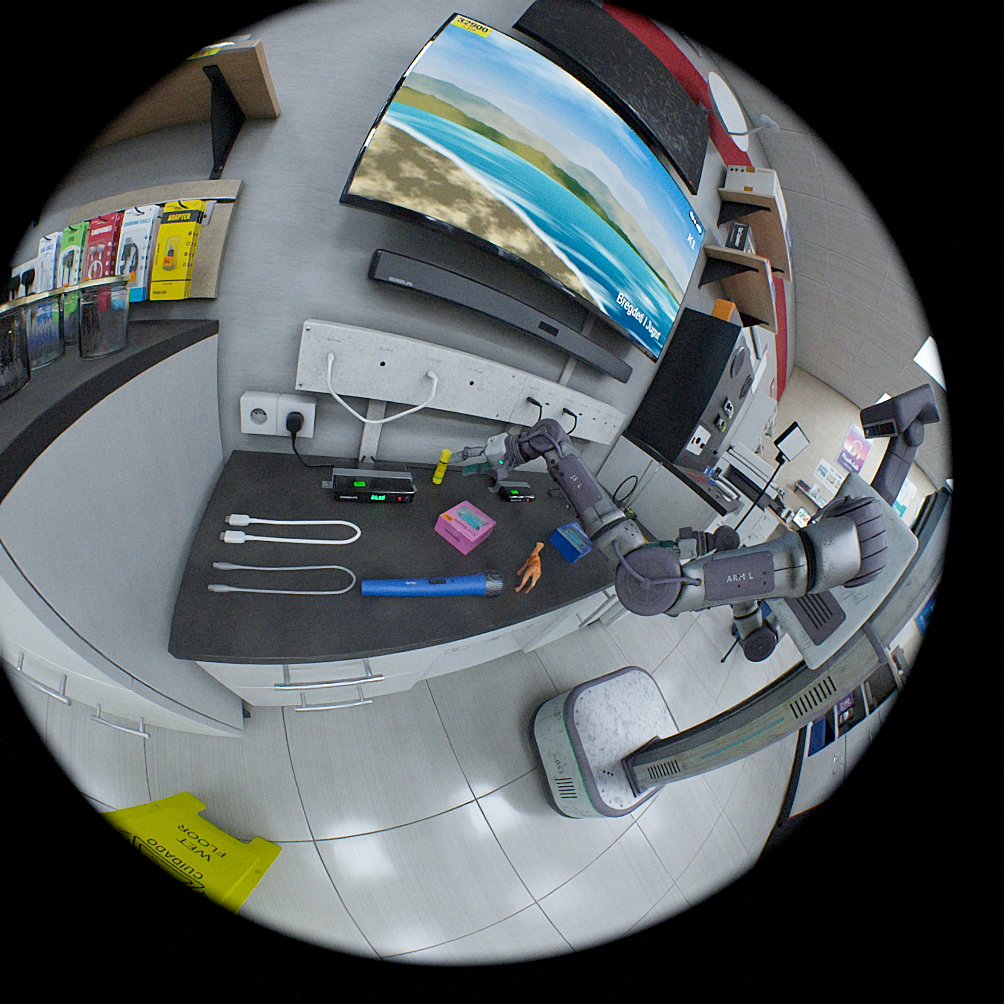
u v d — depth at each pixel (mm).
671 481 844
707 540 498
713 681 859
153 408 219
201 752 267
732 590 218
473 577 434
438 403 591
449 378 564
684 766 248
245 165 199
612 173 325
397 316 513
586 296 514
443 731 596
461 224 355
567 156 293
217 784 218
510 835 321
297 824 230
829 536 121
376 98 189
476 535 522
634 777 331
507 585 488
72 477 85
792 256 770
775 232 363
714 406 765
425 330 553
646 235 443
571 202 365
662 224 427
